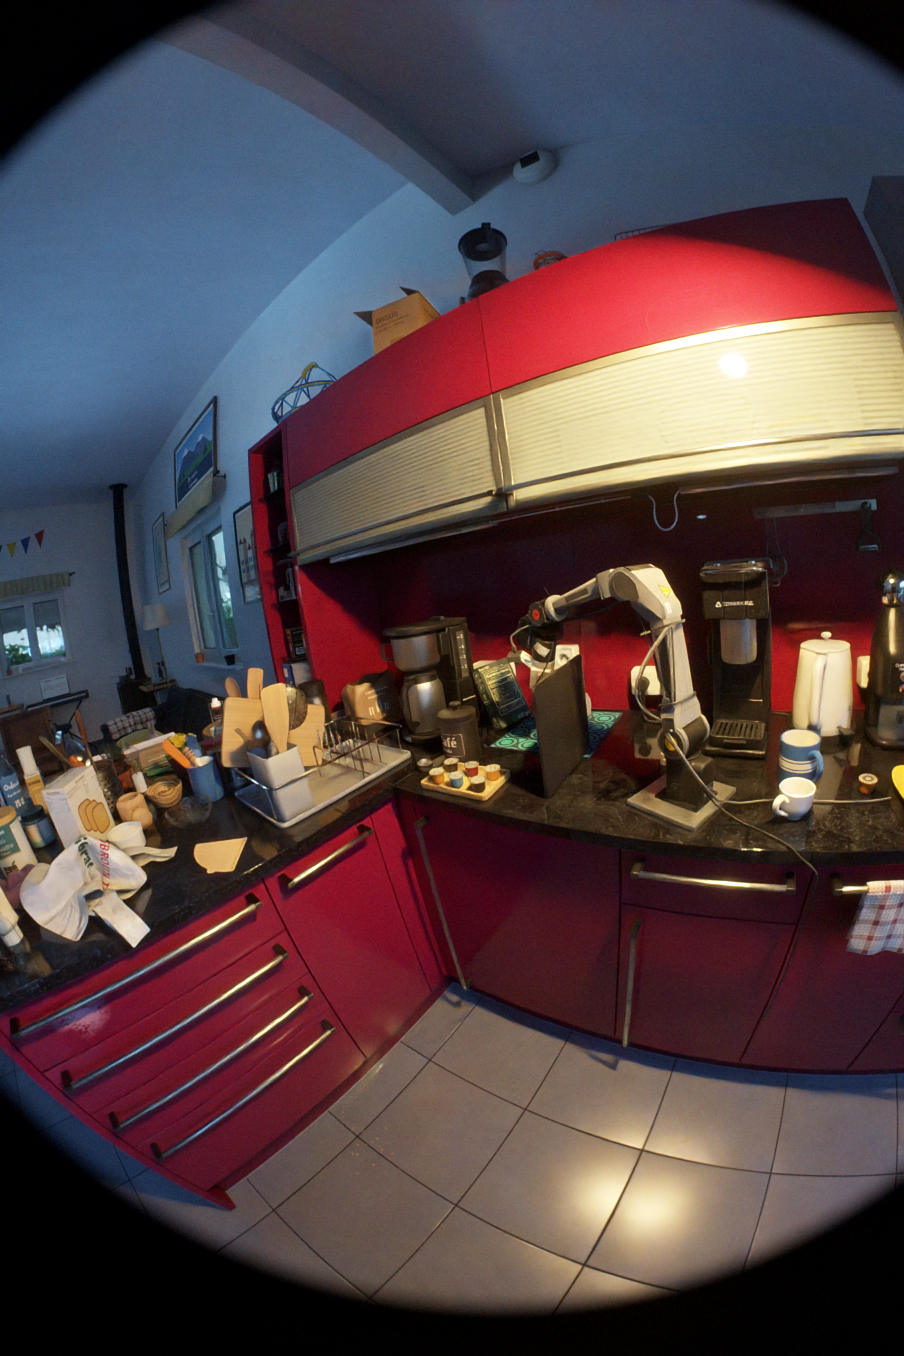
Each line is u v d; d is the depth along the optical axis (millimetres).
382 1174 430
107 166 499
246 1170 338
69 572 3611
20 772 1882
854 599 809
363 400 1066
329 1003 679
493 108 705
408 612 1596
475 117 748
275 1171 372
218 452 2397
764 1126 414
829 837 466
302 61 374
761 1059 524
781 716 926
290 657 1641
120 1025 302
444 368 907
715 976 576
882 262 538
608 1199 344
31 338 1069
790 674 929
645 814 669
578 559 1199
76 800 549
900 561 724
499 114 732
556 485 1088
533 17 331
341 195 1207
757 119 523
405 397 984
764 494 892
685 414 788
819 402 749
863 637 808
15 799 536
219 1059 402
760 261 500
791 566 888
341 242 1489
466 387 886
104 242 848
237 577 2423
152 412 2555
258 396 2016
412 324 1007
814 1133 331
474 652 1460
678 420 822
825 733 733
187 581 3175
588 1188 383
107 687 4053
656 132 710
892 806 466
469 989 1098
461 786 862
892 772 523
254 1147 367
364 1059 706
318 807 805
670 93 534
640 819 657
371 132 685
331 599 1487
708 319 588
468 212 1127
